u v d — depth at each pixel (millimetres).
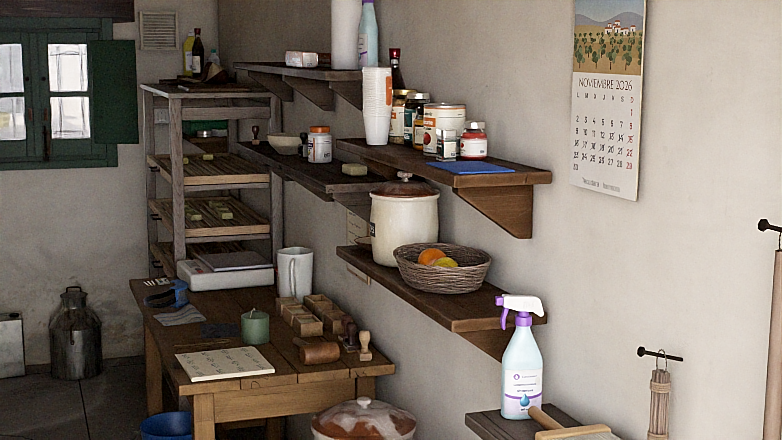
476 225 2551
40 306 5620
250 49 4929
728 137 1624
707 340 1703
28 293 5589
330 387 3143
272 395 3086
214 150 5427
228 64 5463
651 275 1846
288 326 3536
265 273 4078
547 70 2170
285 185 4409
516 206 2242
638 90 1826
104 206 5646
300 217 4196
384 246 2645
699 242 1709
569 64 2082
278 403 3097
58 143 5478
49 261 5598
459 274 2332
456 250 2573
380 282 2566
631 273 1907
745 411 1621
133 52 5438
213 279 4003
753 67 1560
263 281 4080
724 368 1664
